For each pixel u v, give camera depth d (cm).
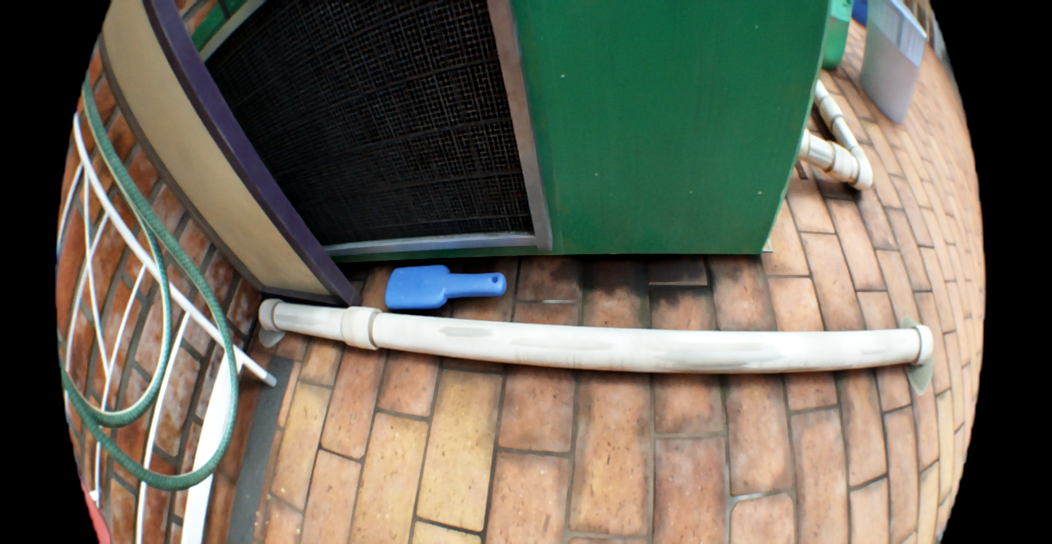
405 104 46.6
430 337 55.9
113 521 21.1
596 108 41.6
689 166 44.6
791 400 42.8
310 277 63.9
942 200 44.4
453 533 46.0
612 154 46.0
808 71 29.6
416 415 56.3
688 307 54.8
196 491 41.4
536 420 51.9
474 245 60.9
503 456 50.2
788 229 56.6
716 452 43.2
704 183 46.0
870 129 63.8
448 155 52.4
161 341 46.5
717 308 53.4
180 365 51.6
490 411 54.1
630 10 32.1
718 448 43.3
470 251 65.1
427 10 36.6
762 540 35.3
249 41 35.1
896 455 30.4
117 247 33.8
